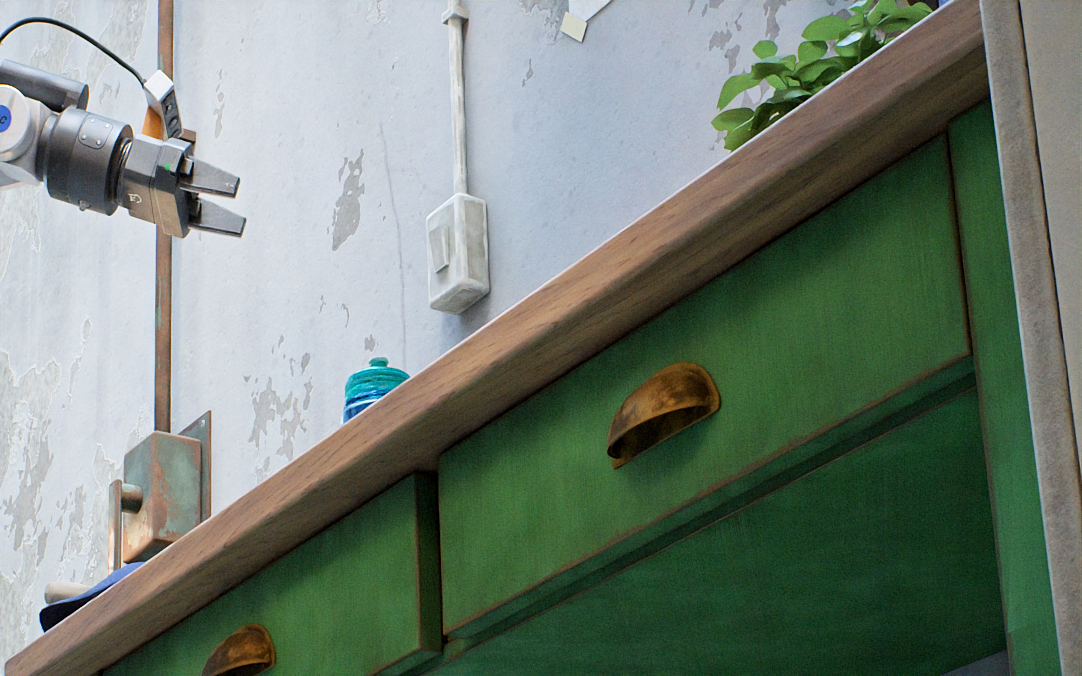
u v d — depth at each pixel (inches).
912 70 47.66
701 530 55.03
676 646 63.02
